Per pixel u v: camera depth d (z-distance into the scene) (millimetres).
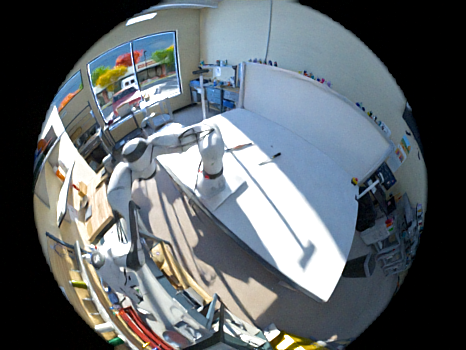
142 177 455
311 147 1115
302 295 970
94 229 499
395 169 645
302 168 930
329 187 840
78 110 704
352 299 640
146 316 283
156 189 1737
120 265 237
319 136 1024
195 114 3081
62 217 191
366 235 1142
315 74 1083
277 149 1036
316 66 943
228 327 563
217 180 701
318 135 1026
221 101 2529
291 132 1235
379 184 1068
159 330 242
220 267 1227
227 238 1421
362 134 599
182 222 1496
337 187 845
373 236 970
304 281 480
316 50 666
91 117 1125
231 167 893
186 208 1604
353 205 747
